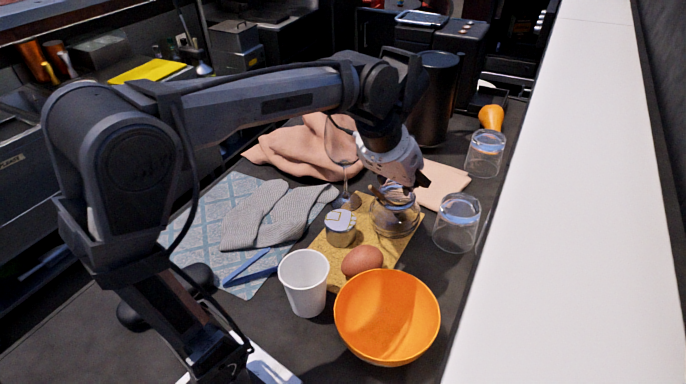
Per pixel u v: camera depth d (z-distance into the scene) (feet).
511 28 7.188
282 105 1.125
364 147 1.849
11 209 4.710
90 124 0.766
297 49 8.584
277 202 2.769
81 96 0.844
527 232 1.032
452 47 3.390
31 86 5.676
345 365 1.874
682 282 0.927
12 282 5.322
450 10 13.989
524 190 1.165
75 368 1.886
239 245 2.408
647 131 1.406
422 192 2.809
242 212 2.670
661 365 0.754
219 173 8.089
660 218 1.063
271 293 2.200
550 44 2.099
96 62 6.023
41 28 4.794
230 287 2.228
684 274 0.944
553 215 1.080
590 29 2.275
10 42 4.558
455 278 2.257
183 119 0.885
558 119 1.484
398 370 1.851
